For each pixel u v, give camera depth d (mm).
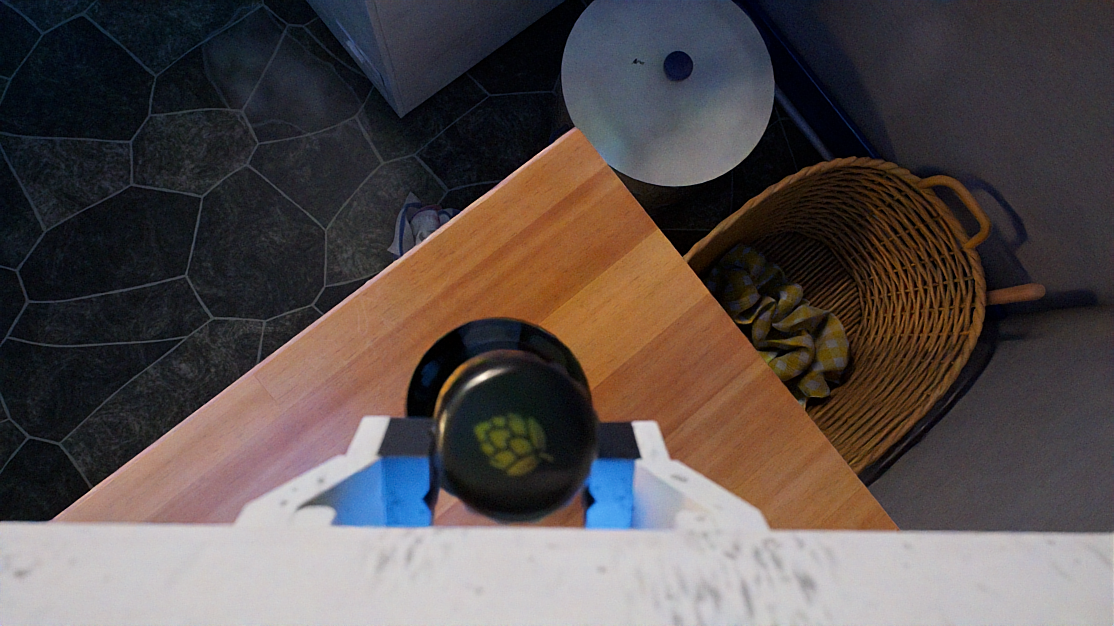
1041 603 84
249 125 1213
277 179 1210
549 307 352
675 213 1283
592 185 361
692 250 1027
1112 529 676
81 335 1151
